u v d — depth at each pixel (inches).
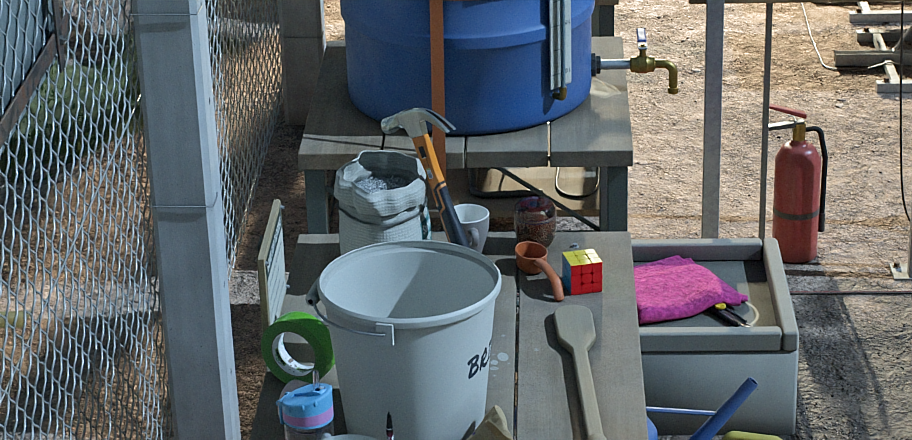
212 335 168.65
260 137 244.63
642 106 249.69
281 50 244.32
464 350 122.99
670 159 235.35
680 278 188.30
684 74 258.63
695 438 170.18
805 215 208.70
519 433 128.52
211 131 163.78
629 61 177.74
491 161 168.25
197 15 158.01
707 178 203.62
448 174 216.59
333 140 170.82
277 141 243.40
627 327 140.42
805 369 191.59
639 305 183.48
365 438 117.60
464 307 129.69
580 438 127.78
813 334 197.54
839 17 275.33
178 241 165.34
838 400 186.41
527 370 135.56
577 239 152.81
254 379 192.99
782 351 178.40
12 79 126.18
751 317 183.86
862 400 186.28
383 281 130.14
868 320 199.71
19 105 125.47
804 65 260.15
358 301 129.55
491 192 210.63
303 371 134.65
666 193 227.16
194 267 166.21
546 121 172.21
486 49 167.31
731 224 219.67
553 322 141.38
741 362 178.73
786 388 179.57
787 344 177.86
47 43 133.09
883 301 203.11
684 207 223.80
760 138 239.95
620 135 169.97
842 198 224.65
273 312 137.02
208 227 164.77
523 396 132.57
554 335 139.72
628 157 167.48
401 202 142.94
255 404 188.86
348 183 144.43
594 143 168.66
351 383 124.70
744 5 280.63
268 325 135.07
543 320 141.68
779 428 181.17
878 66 259.10
